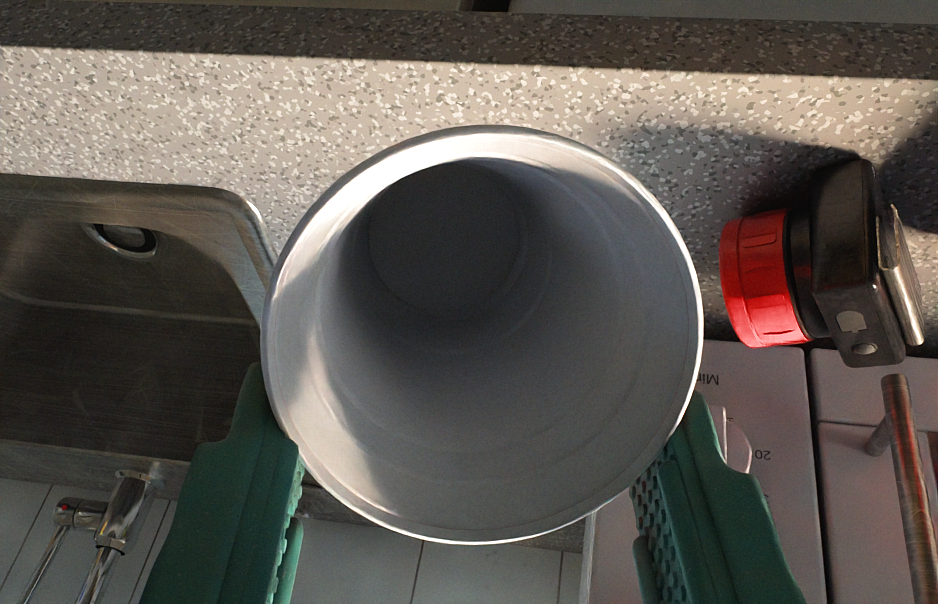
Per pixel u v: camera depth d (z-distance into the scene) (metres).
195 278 0.835
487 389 0.202
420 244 0.245
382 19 0.374
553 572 0.833
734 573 0.125
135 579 0.862
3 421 0.850
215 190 0.446
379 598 0.831
